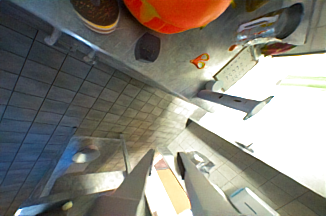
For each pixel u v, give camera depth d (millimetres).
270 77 1565
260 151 1128
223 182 1400
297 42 534
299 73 1352
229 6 341
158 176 2436
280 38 357
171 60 366
